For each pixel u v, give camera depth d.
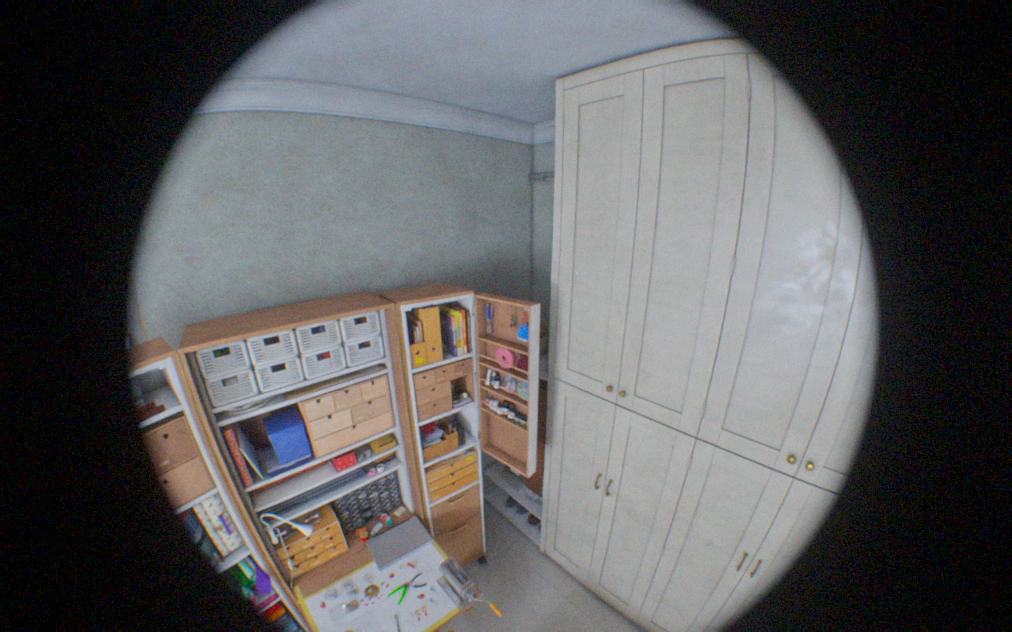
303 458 1.455
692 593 1.528
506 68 1.370
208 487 1.091
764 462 1.174
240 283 1.433
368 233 1.801
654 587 1.707
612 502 1.821
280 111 1.360
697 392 1.336
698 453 1.382
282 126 1.386
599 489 1.876
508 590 2.181
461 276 2.300
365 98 1.552
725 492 1.324
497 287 2.557
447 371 1.776
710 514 1.393
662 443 1.518
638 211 1.355
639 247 1.390
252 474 1.373
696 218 1.198
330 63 1.193
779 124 0.909
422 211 1.990
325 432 1.510
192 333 1.128
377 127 1.685
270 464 1.393
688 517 1.474
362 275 1.834
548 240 2.573
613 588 1.973
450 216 2.130
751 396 1.182
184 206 1.198
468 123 2.020
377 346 1.599
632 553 1.794
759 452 1.184
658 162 1.242
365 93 1.527
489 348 1.861
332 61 1.178
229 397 1.193
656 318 1.413
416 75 1.407
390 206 1.849
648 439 1.572
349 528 1.839
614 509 1.822
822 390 0.983
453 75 1.431
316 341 1.396
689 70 1.059
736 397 1.226
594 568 2.058
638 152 1.290
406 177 1.869
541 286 2.738
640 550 1.745
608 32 1.033
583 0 0.843
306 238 1.591
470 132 2.065
